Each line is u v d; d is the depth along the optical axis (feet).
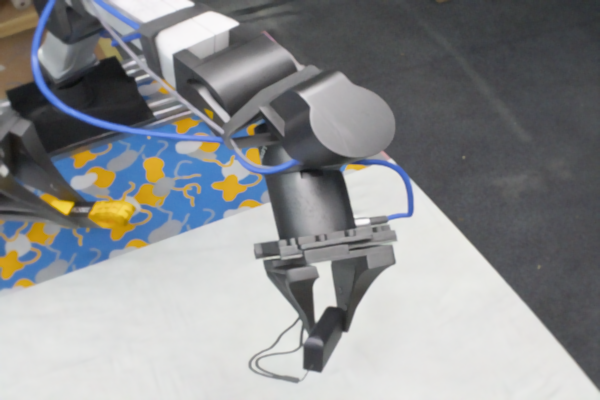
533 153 6.398
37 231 2.756
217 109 1.436
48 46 2.413
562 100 6.940
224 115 1.440
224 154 3.069
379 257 1.387
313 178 1.456
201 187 2.939
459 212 5.897
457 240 2.780
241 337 2.465
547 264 5.539
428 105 6.795
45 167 1.693
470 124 6.632
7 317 2.467
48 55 2.485
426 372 2.378
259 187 2.947
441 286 2.631
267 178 1.511
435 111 6.739
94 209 1.737
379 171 3.021
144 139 3.122
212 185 2.948
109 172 2.984
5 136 1.549
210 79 1.407
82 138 2.927
